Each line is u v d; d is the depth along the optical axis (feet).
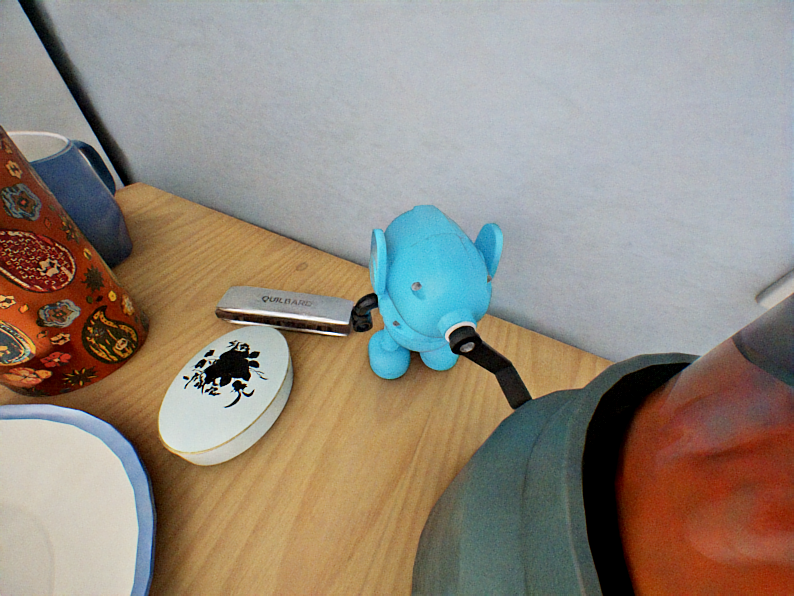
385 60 0.647
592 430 0.255
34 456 0.487
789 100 0.452
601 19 0.482
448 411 0.648
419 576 0.389
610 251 0.692
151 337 0.711
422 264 0.451
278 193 1.034
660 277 0.681
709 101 0.487
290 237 1.154
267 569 0.447
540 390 0.706
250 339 0.613
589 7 0.479
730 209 0.558
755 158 0.504
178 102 0.972
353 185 0.882
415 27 0.590
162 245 0.954
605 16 0.478
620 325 0.796
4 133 0.438
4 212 0.424
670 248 0.638
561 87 0.553
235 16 0.725
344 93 0.728
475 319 0.477
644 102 0.519
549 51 0.530
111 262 0.836
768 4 0.410
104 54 0.980
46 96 1.022
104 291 0.587
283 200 1.045
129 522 0.430
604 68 0.514
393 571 0.458
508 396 0.487
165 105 1.005
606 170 0.601
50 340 0.524
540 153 0.632
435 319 0.452
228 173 1.080
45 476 0.474
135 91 1.024
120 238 0.841
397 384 0.683
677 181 0.565
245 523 0.483
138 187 1.193
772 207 0.532
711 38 0.448
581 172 0.621
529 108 0.592
